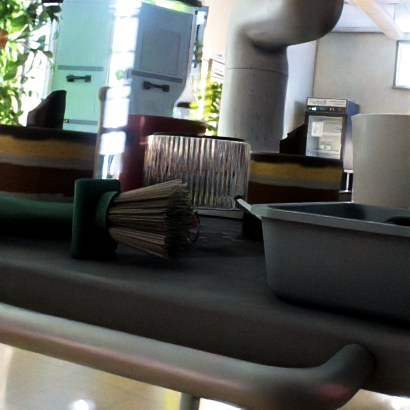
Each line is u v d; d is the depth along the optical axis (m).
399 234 0.269
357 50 9.262
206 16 3.804
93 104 3.453
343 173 8.571
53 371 2.383
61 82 3.561
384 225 0.273
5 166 0.434
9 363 2.422
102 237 0.375
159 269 0.359
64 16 3.602
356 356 0.250
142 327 0.308
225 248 0.471
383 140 0.459
